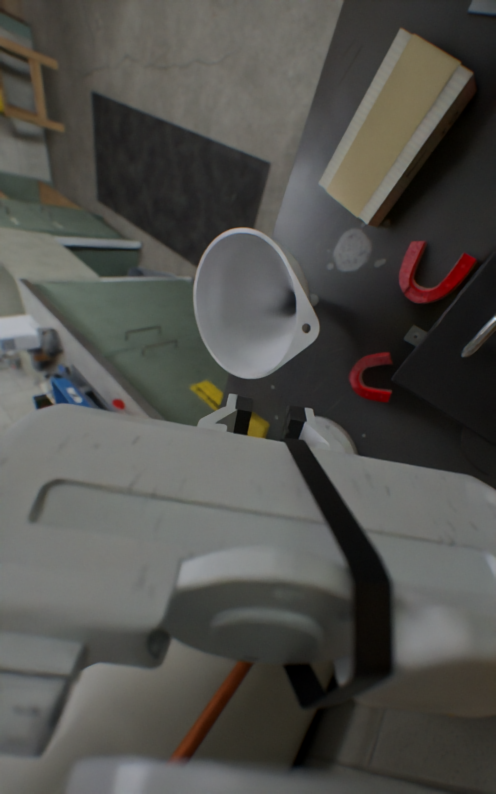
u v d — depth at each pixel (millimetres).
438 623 63
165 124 1432
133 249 1922
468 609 65
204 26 1144
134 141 1605
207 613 73
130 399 793
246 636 74
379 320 338
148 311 1212
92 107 1730
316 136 312
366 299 339
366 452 414
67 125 1957
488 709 80
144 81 1423
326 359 402
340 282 351
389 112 244
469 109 235
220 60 1151
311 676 93
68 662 63
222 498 90
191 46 1207
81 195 2158
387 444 389
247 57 1084
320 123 305
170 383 913
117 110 1604
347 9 260
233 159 1264
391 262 309
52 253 1333
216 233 1469
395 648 65
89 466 91
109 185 1892
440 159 256
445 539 93
